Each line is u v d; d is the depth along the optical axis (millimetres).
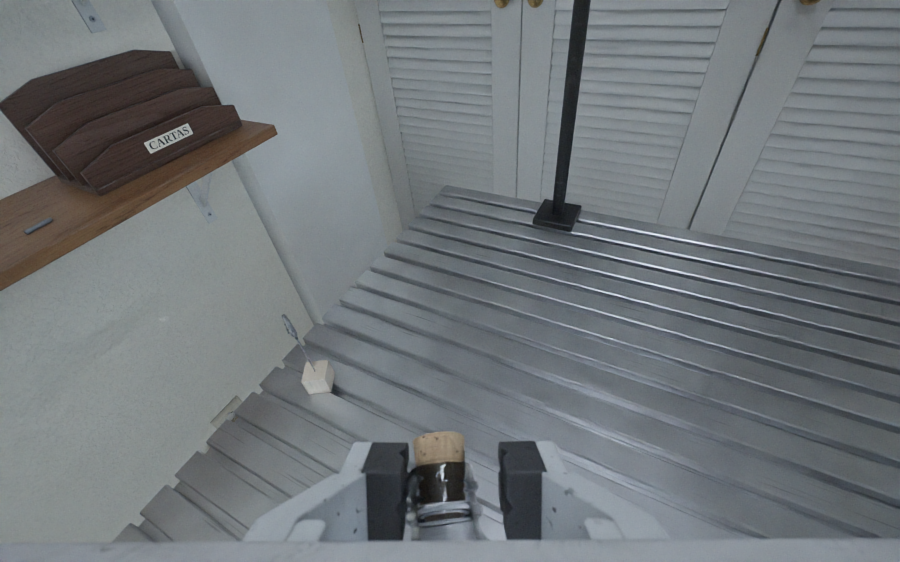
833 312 445
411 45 1013
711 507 318
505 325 474
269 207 884
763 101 752
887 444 340
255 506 351
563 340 450
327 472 378
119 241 694
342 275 1169
